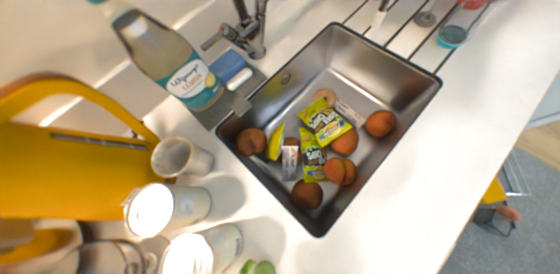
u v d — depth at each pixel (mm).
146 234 245
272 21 514
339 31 512
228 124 443
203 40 427
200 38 419
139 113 424
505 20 442
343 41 528
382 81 534
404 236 306
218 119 406
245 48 424
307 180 479
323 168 517
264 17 406
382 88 555
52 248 282
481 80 393
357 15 492
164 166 322
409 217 315
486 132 354
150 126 428
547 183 1088
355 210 326
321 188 483
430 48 434
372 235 311
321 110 545
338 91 639
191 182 372
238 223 336
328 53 601
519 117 358
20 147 189
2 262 235
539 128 1202
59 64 288
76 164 228
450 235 301
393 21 473
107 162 259
